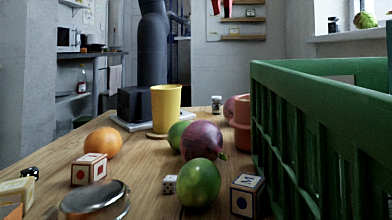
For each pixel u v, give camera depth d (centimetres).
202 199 28.9
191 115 70.2
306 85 17.9
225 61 169.6
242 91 169.5
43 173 40.8
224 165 42.1
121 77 335.1
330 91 14.3
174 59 473.4
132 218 29.3
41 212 31.0
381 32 65.1
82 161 36.7
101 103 345.0
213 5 70.8
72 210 27.3
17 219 24.0
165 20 75.5
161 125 56.1
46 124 175.5
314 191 18.3
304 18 135.5
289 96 21.7
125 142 53.4
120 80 326.1
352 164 13.4
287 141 24.7
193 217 29.3
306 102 17.9
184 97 299.0
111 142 44.3
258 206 28.8
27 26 158.9
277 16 175.3
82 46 247.0
